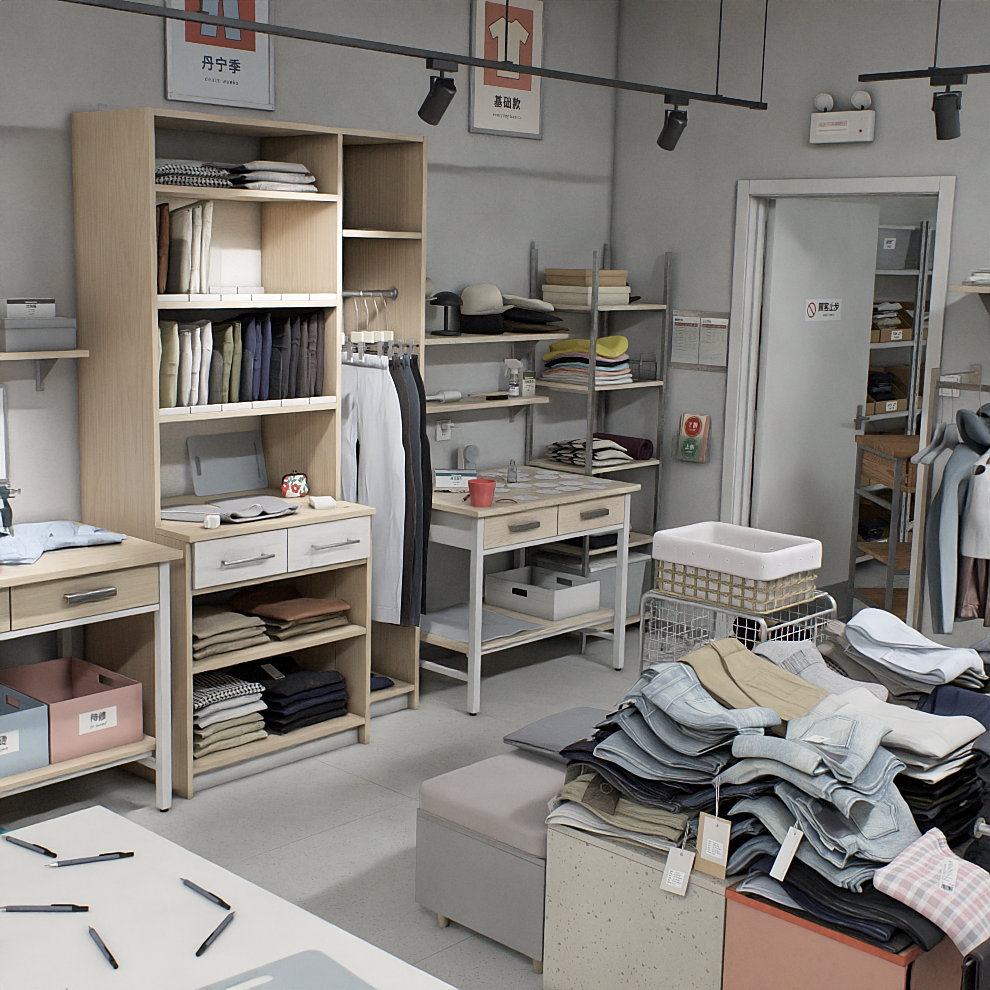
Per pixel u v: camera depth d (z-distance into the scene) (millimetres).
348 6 5564
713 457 6604
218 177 4789
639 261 6780
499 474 6328
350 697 5309
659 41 6577
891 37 5808
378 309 5591
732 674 3642
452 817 3739
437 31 5913
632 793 3354
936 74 4541
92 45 4811
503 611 6211
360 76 5651
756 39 6231
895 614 6363
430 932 3856
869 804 3161
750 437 6572
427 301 5738
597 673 6236
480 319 6079
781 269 6486
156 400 4638
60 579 4234
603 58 6679
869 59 5882
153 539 4711
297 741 5040
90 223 4772
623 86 5033
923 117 5749
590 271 6341
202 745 4807
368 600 5195
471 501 5551
